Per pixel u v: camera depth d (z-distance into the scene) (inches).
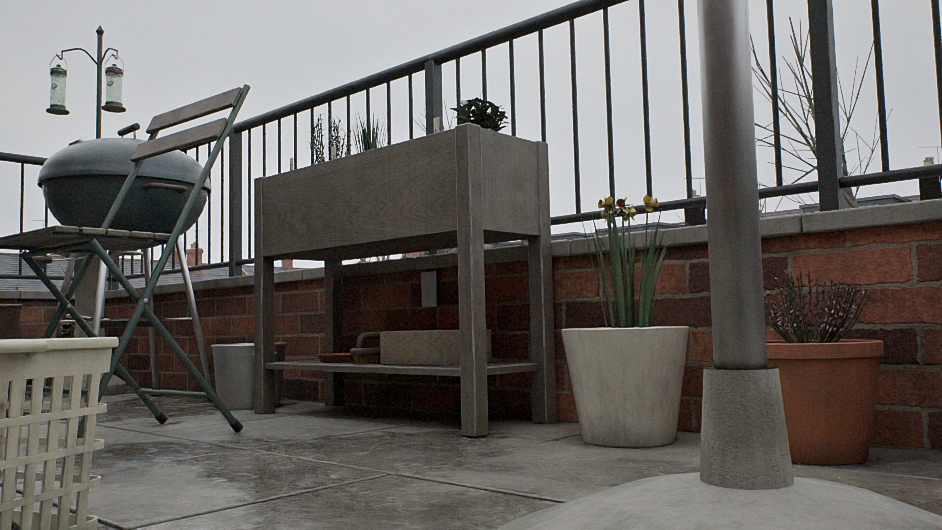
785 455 26.50
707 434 27.28
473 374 67.41
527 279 80.11
